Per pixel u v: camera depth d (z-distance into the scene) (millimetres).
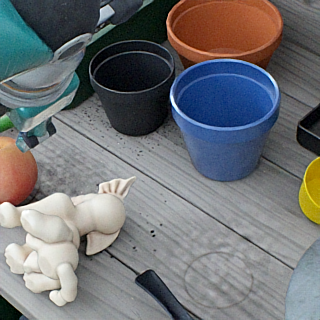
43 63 448
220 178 902
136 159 954
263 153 932
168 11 1067
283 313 777
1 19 407
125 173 940
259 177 907
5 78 430
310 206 819
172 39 973
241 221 866
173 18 1013
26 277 824
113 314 806
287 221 857
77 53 482
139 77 1004
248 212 874
